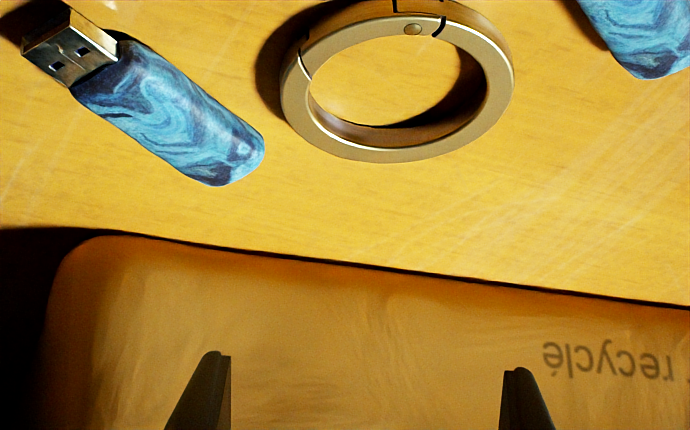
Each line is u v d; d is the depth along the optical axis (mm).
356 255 336
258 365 316
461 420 323
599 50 285
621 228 333
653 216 330
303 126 290
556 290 352
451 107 296
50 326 316
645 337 349
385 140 298
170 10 270
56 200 314
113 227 323
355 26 268
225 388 172
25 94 287
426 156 299
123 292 313
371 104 294
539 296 348
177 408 166
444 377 327
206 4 270
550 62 287
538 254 340
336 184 315
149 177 310
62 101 289
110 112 279
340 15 270
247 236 328
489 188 318
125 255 319
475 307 339
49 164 305
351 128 297
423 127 298
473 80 290
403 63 285
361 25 268
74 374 302
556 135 305
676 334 352
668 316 355
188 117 282
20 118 293
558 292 353
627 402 338
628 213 328
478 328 336
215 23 274
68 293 313
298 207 321
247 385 313
